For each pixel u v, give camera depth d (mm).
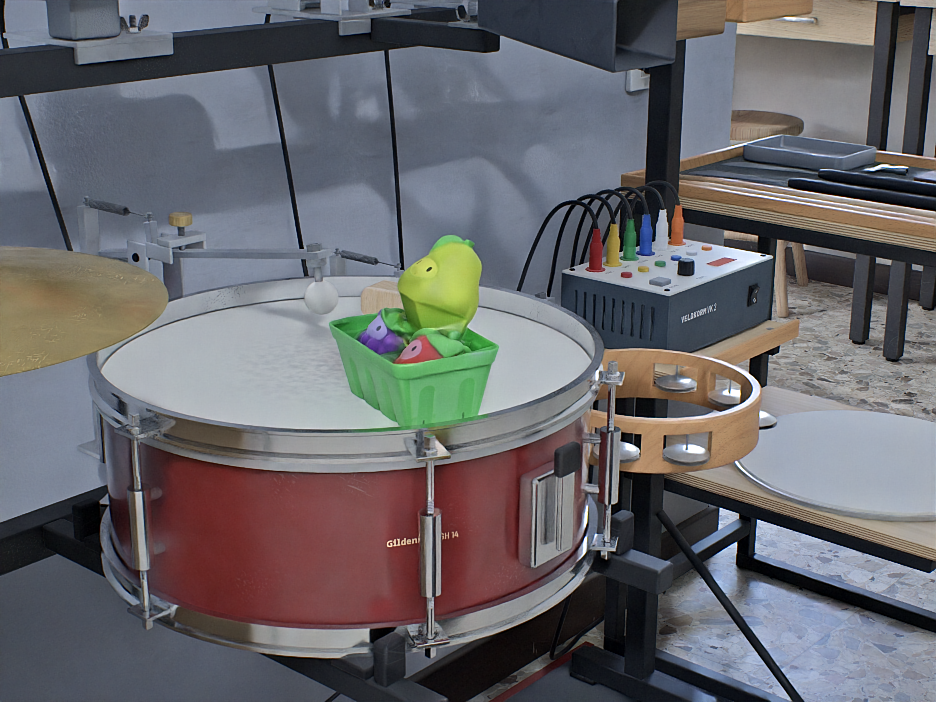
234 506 946
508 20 1195
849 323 3607
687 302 1533
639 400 1839
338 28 1296
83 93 1343
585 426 1054
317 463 918
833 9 3295
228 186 1494
